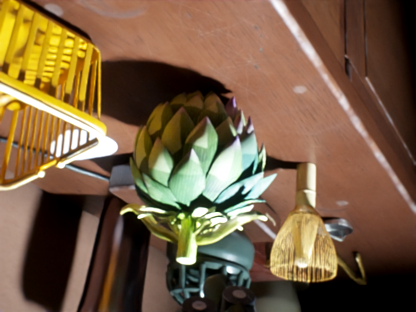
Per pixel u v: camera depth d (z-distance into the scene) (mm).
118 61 436
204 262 590
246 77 435
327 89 437
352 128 486
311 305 1303
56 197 740
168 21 386
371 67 646
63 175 658
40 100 344
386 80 706
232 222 408
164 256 925
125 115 511
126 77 455
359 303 1247
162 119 424
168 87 461
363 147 515
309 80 429
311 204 536
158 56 424
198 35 396
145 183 418
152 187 415
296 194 546
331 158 542
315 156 542
